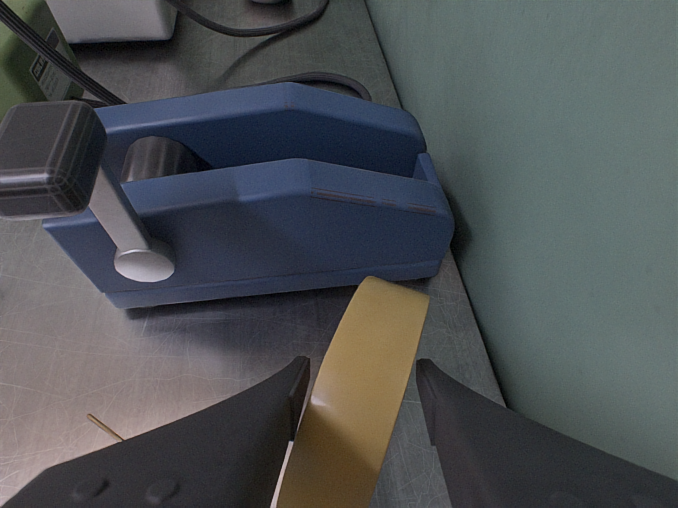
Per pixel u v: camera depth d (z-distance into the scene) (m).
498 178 0.199
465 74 0.224
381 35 0.406
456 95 0.239
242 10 0.430
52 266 0.243
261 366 0.212
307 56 0.383
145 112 0.204
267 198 0.169
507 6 0.176
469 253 0.242
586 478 0.069
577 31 0.136
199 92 0.346
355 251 0.207
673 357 0.112
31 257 0.246
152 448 0.078
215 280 0.211
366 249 0.207
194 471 0.071
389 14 0.368
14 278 0.237
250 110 0.201
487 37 0.196
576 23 0.136
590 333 0.144
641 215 0.118
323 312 0.231
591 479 0.069
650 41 0.109
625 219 0.124
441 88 0.261
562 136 0.149
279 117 0.205
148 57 0.374
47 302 0.229
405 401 0.204
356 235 0.197
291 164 0.177
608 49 0.124
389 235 0.200
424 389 0.118
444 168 0.269
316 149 0.225
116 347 0.215
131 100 0.336
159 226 0.173
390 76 0.369
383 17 0.391
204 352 0.215
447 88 0.251
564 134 0.148
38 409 0.197
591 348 0.144
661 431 0.118
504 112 0.187
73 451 0.187
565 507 0.062
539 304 0.174
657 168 0.111
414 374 0.212
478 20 0.204
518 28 0.170
